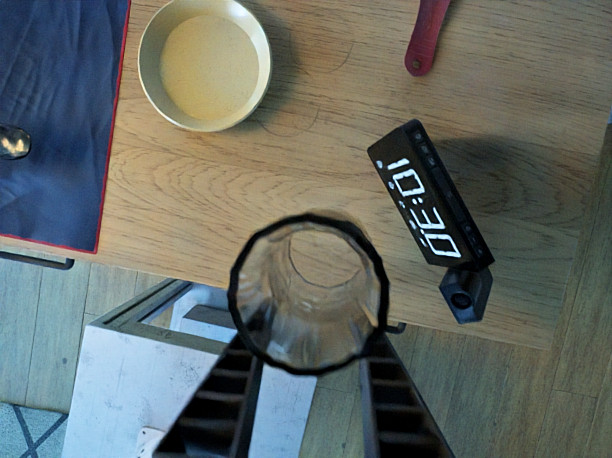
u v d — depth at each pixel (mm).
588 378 1062
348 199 419
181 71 406
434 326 429
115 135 420
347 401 1085
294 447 542
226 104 408
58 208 427
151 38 393
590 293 1042
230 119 400
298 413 538
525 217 416
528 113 407
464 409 1078
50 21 410
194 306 899
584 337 1053
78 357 1092
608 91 403
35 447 1108
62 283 1075
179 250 429
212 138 417
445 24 402
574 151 409
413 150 319
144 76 393
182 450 144
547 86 404
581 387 1065
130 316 595
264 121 414
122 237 429
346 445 1096
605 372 1061
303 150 416
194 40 403
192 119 406
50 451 1108
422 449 134
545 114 407
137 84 414
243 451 140
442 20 401
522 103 406
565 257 419
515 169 412
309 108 412
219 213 424
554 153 410
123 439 547
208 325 817
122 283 1071
